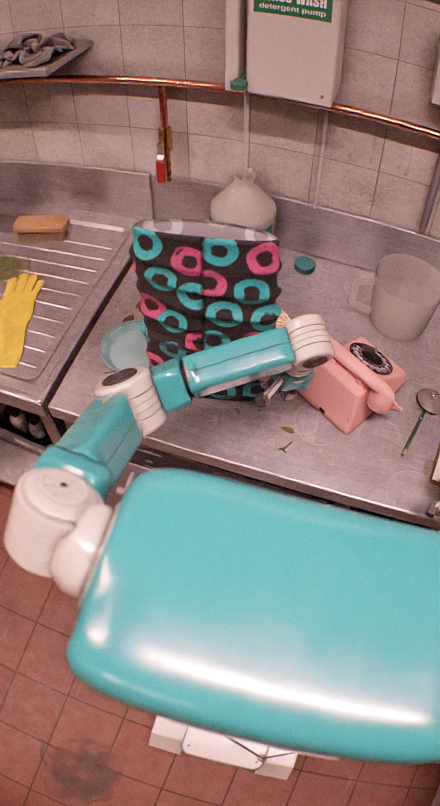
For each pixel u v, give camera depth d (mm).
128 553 508
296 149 1146
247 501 534
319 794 1430
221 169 1263
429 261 1258
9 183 1490
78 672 466
